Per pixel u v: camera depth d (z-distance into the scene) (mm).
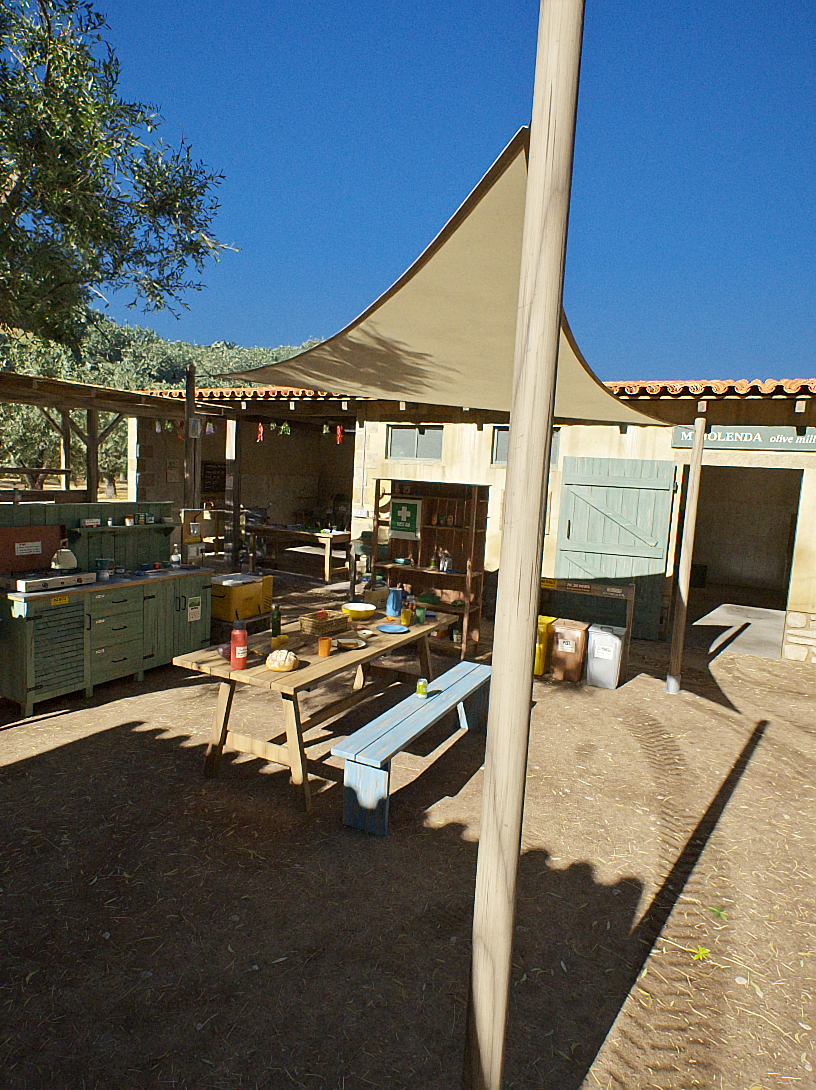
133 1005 2202
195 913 2665
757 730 5049
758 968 2530
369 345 3594
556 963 2500
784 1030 2244
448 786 3870
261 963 2419
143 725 4510
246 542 11598
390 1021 2195
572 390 4102
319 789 3750
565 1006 2296
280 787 3748
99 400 7627
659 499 7566
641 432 7718
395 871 3018
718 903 2913
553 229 1255
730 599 10996
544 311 1272
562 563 7984
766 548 12193
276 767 3992
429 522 6885
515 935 2639
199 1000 2237
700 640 7918
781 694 5976
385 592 5168
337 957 2470
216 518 12837
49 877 2844
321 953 2485
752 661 7080
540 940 2619
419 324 3098
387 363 3979
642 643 7615
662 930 2718
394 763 4131
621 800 3812
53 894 2735
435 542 6926
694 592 11526
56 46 2619
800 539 7046
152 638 5438
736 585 12472
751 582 12350
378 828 3302
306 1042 2097
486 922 1418
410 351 3591
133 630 5249
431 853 3176
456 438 8813
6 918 2580
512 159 1692
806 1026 2261
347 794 3370
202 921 2621
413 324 3110
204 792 3639
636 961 2534
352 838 3270
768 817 3708
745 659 7147
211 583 6537
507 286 2491
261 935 2562
